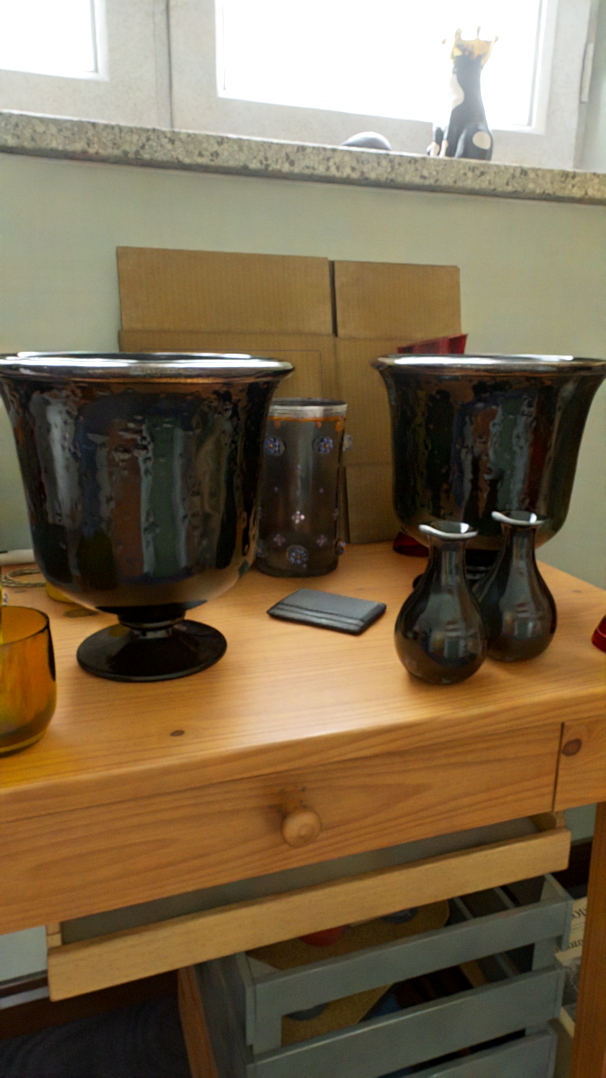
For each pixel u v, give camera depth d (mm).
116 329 925
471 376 657
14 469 928
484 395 668
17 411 528
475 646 575
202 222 926
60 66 987
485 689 595
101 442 507
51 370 474
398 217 1005
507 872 759
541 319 1117
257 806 566
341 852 604
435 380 678
